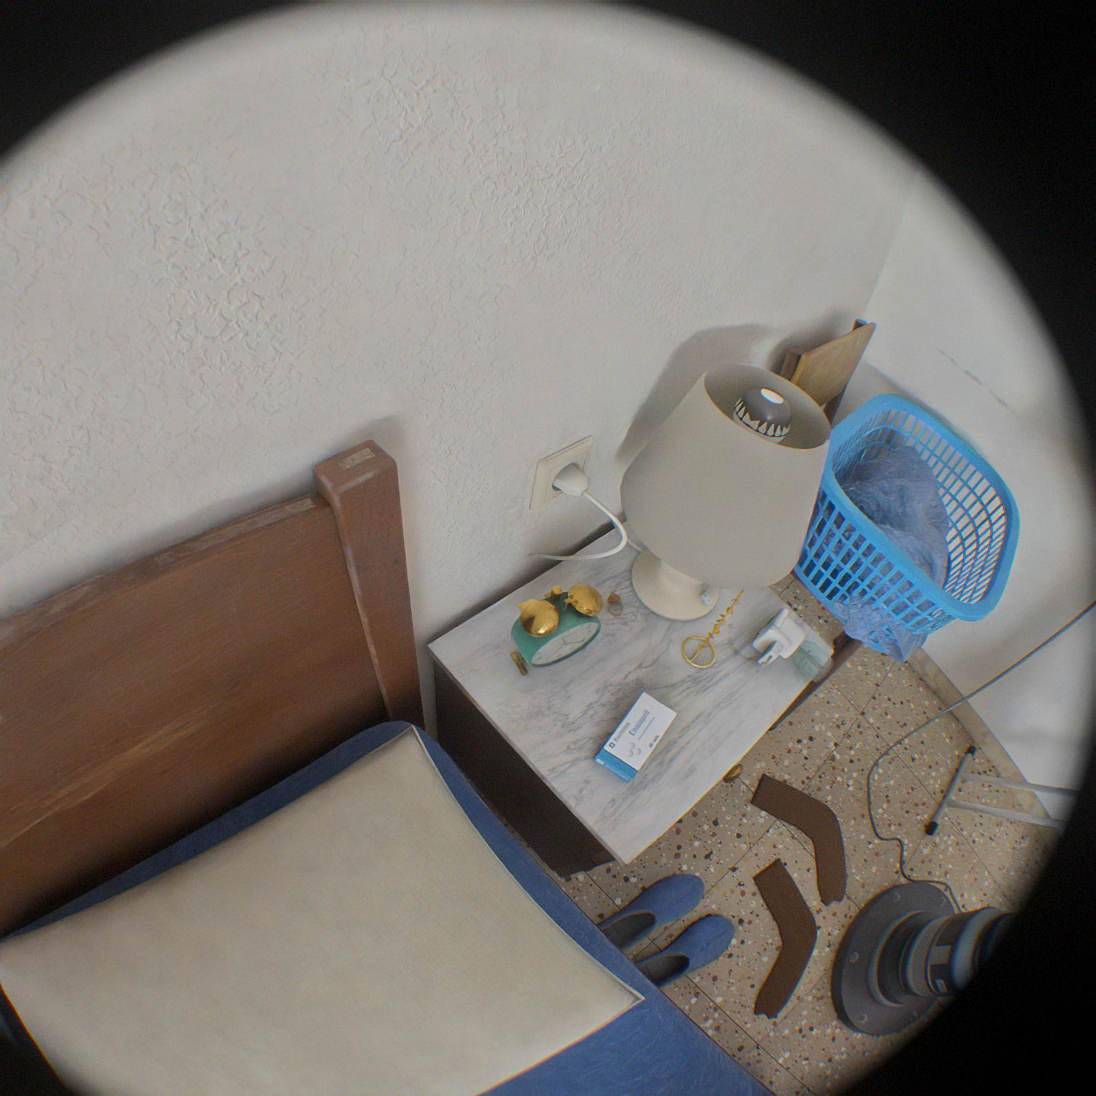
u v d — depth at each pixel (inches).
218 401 12.07
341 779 21.47
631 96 10.47
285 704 20.97
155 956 15.73
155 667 14.62
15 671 11.01
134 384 10.24
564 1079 16.85
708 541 20.94
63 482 10.64
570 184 12.55
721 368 20.34
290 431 14.21
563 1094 16.38
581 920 21.41
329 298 11.75
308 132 7.94
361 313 12.65
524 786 28.97
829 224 21.79
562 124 10.59
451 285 13.52
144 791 18.88
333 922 17.26
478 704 25.98
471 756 35.16
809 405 19.60
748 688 26.27
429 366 15.46
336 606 18.34
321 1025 14.79
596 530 32.49
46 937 16.18
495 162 10.84
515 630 24.86
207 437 12.62
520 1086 16.73
